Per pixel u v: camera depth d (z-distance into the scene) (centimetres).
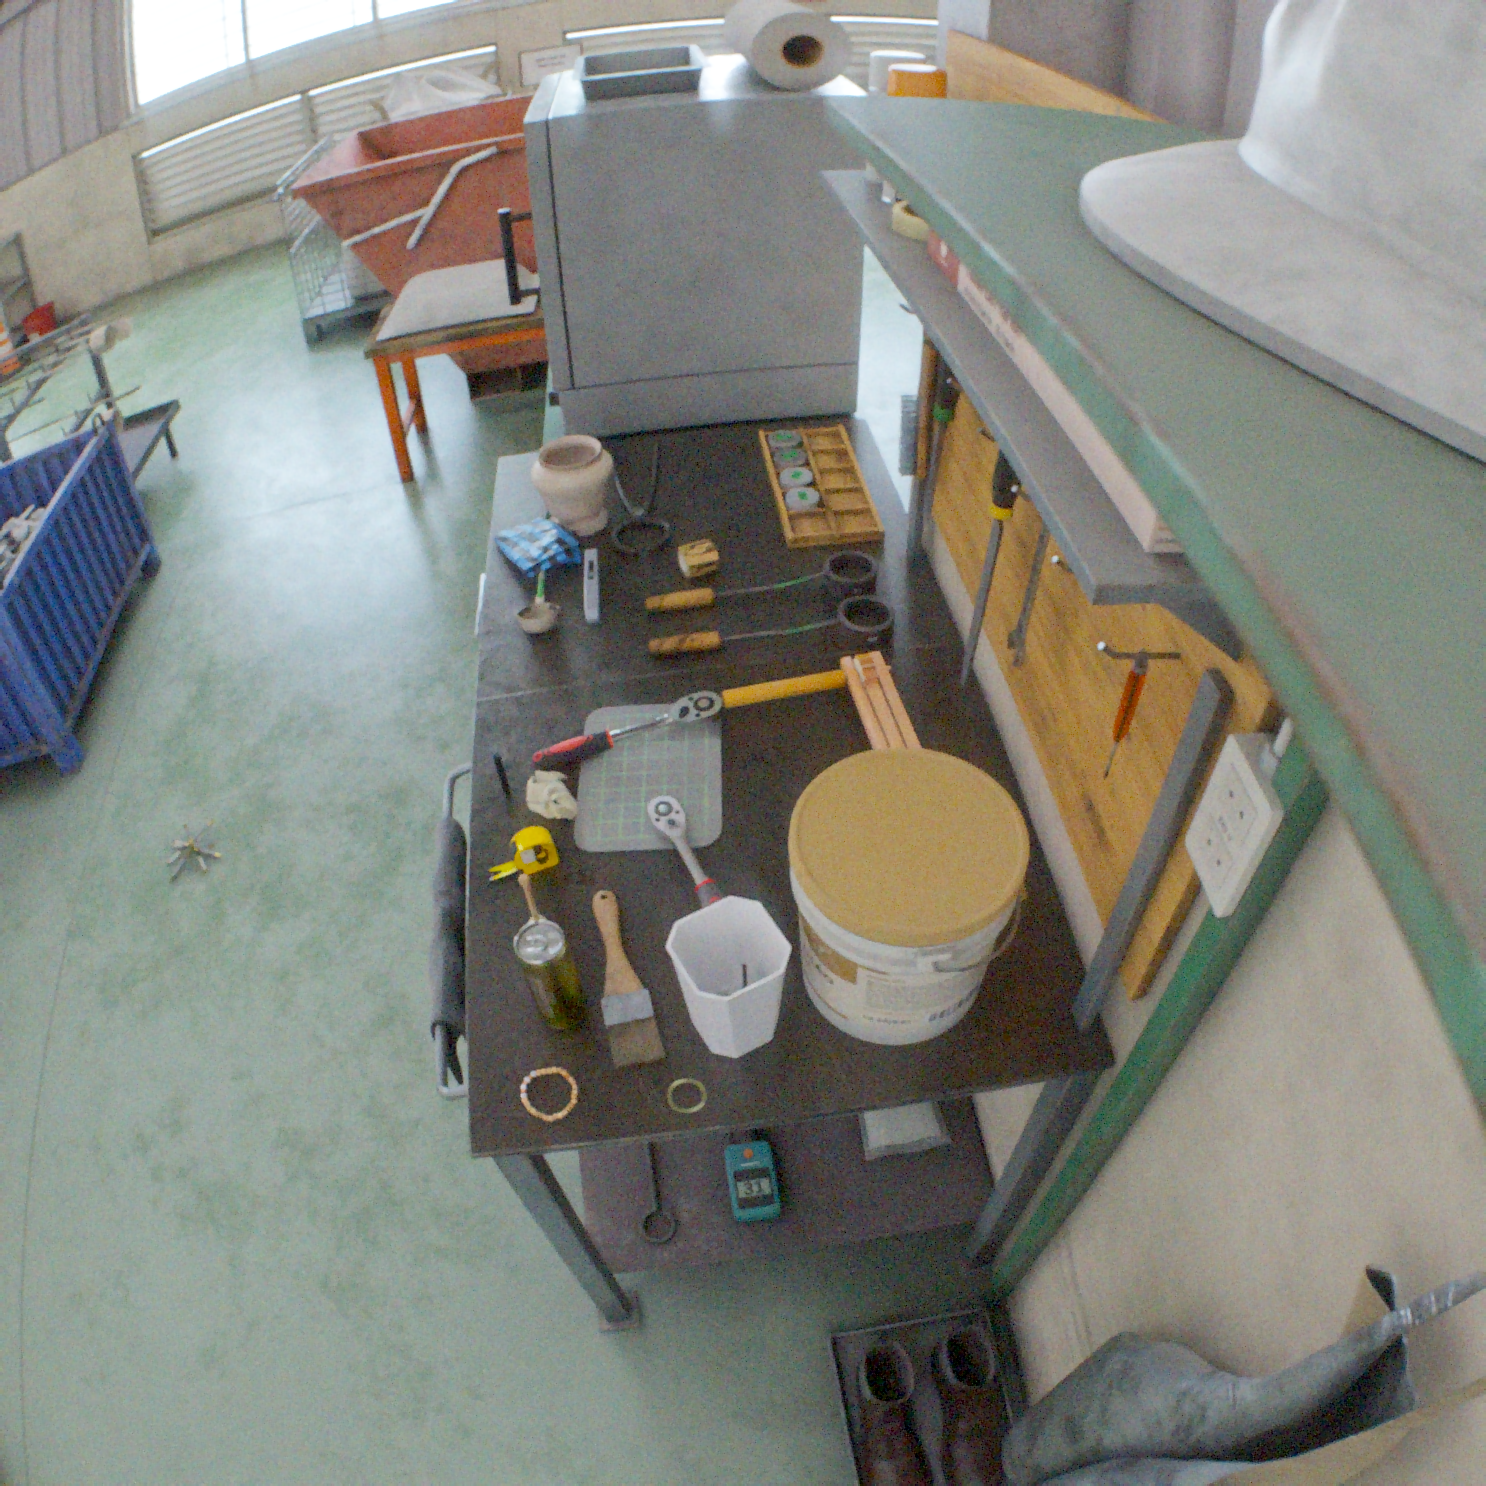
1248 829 69.5
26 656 214.2
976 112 28.3
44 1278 164.4
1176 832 85.8
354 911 220.0
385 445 335.3
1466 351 14.7
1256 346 16.6
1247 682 70.8
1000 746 137.3
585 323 166.1
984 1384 148.3
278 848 229.9
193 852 229.1
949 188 21.4
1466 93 12.2
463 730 251.0
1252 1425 65.6
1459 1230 53.0
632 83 137.3
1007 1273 154.4
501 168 275.5
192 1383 157.0
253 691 261.3
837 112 28.2
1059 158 24.5
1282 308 16.0
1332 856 65.9
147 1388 154.8
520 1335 169.3
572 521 161.9
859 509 165.6
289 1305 168.8
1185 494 13.6
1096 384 15.6
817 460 175.9
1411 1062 58.4
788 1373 167.1
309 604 282.4
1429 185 14.4
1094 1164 116.1
